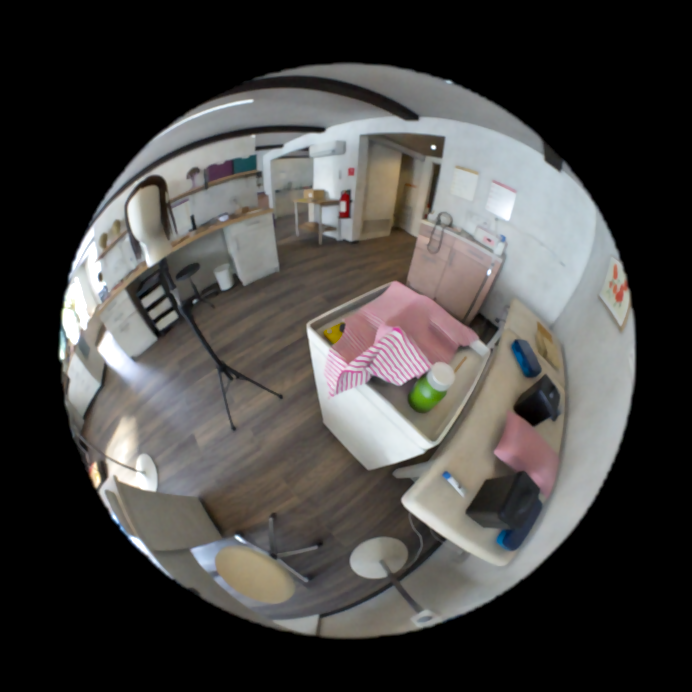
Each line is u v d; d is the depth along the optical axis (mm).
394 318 486
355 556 580
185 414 1026
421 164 2439
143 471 561
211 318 1686
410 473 711
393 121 949
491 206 1087
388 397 388
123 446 604
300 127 1310
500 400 536
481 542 222
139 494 206
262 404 1179
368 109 767
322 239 3132
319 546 599
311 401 1227
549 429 427
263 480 863
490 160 693
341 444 1059
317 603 279
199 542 314
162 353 1343
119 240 552
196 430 973
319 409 1196
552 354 675
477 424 484
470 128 489
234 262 1859
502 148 450
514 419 415
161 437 848
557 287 926
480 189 1048
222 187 1282
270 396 1223
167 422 942
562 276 816
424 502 348
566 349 731
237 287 2052
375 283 2171
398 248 3065
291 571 429
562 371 637
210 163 894
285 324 1660
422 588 264
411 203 3473
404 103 482
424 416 362
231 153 964
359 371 306
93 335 1098
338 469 959
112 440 547
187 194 998
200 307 1807
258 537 606
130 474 478
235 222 1368
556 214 507
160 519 217
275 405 1185
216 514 634
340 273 2277
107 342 1303
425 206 3152
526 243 1018
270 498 797
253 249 1780
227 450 939
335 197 2551
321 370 540
